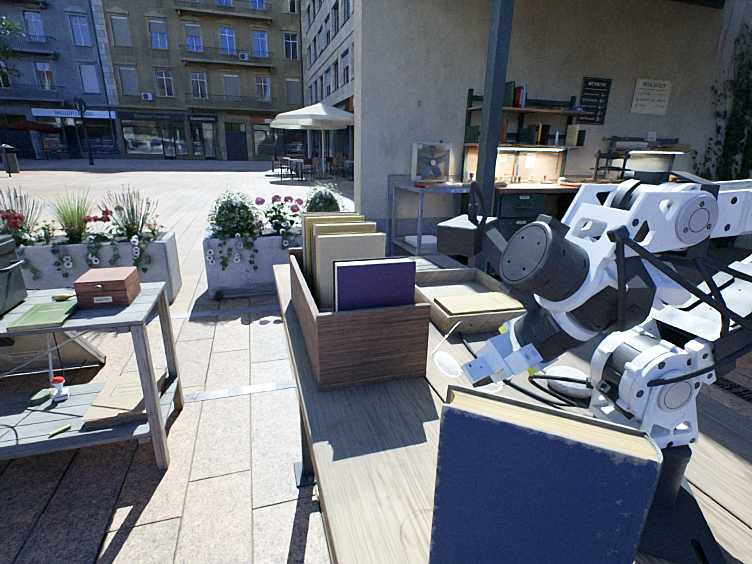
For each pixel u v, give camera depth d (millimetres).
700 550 394
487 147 1906
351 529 415
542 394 656
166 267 2977
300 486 1417
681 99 4430
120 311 1363
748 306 406
